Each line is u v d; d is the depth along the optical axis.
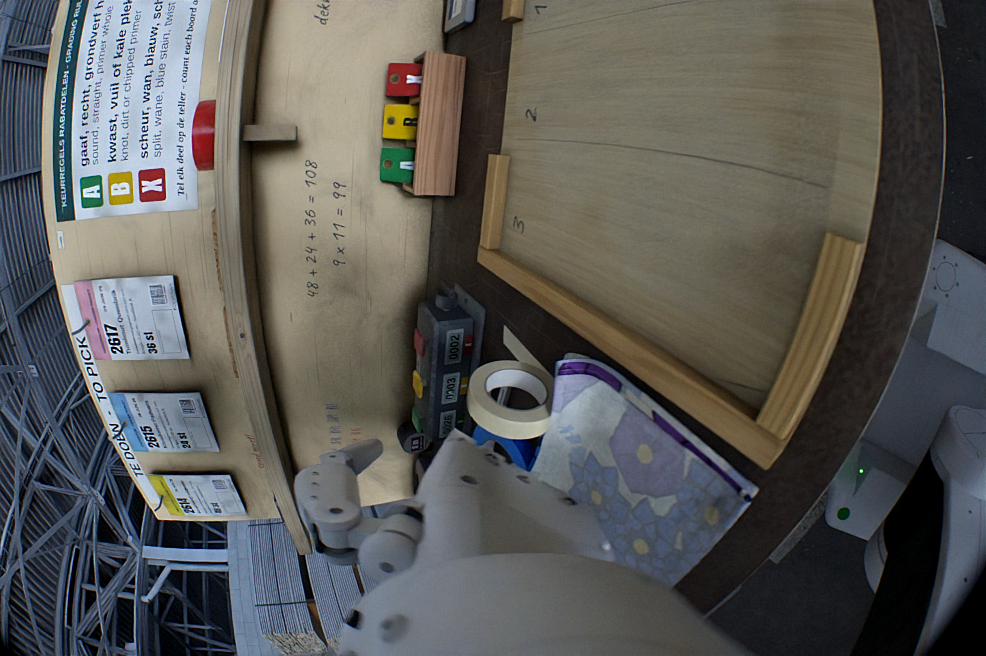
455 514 0.088
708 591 0.165
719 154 0.176
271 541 3.216
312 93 0.499
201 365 0.544
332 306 0.622
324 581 2.885
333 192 0.564
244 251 0.435
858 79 0.090
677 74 0.193
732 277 0.176
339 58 0.497
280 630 2.161
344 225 0.588
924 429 0.240
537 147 0.339
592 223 0.281
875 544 0.148
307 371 0.637
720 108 0.170
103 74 0.327
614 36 0.235
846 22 0.085
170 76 0.389
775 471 0.147
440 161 0.527
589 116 0.273
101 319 0.415
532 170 0.350
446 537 0.080
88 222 0.385
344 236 0.594
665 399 0.232
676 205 0.209
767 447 0.135
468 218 0.513
